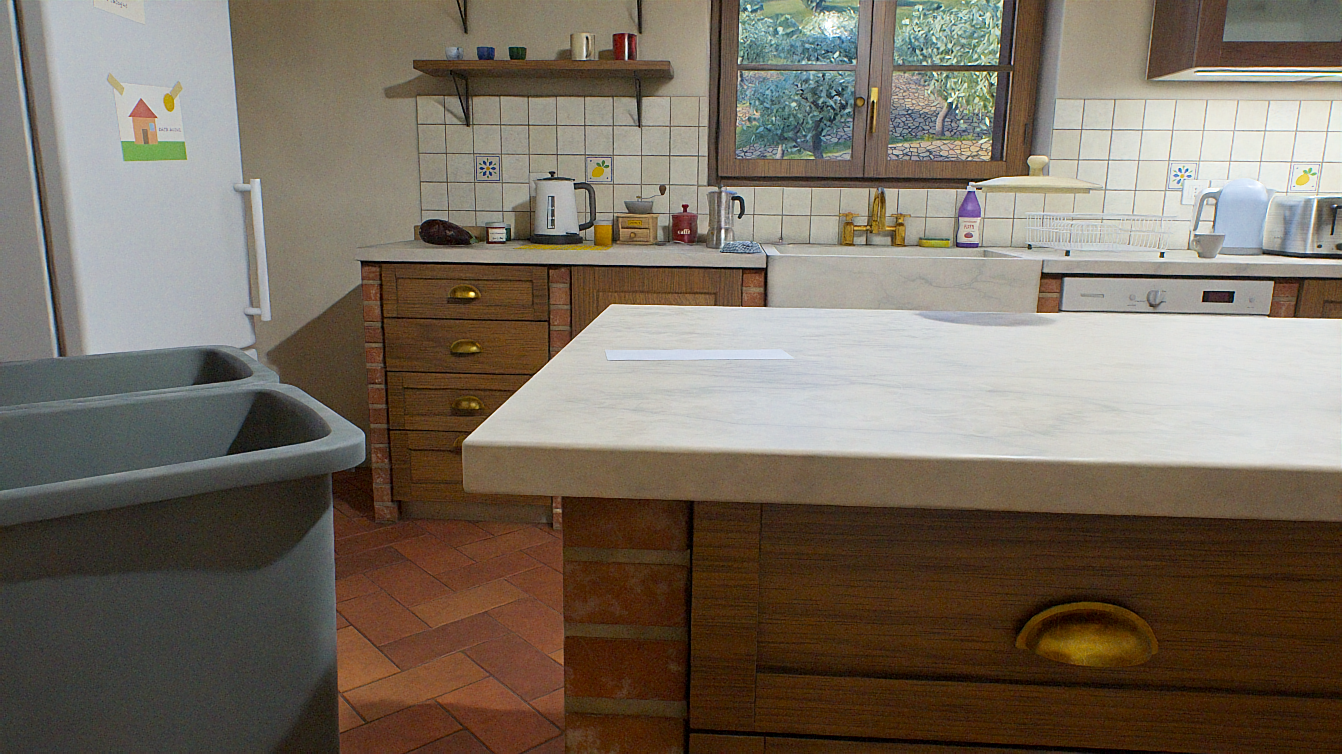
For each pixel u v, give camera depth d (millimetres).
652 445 619
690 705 702
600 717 728
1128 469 597
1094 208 3135
